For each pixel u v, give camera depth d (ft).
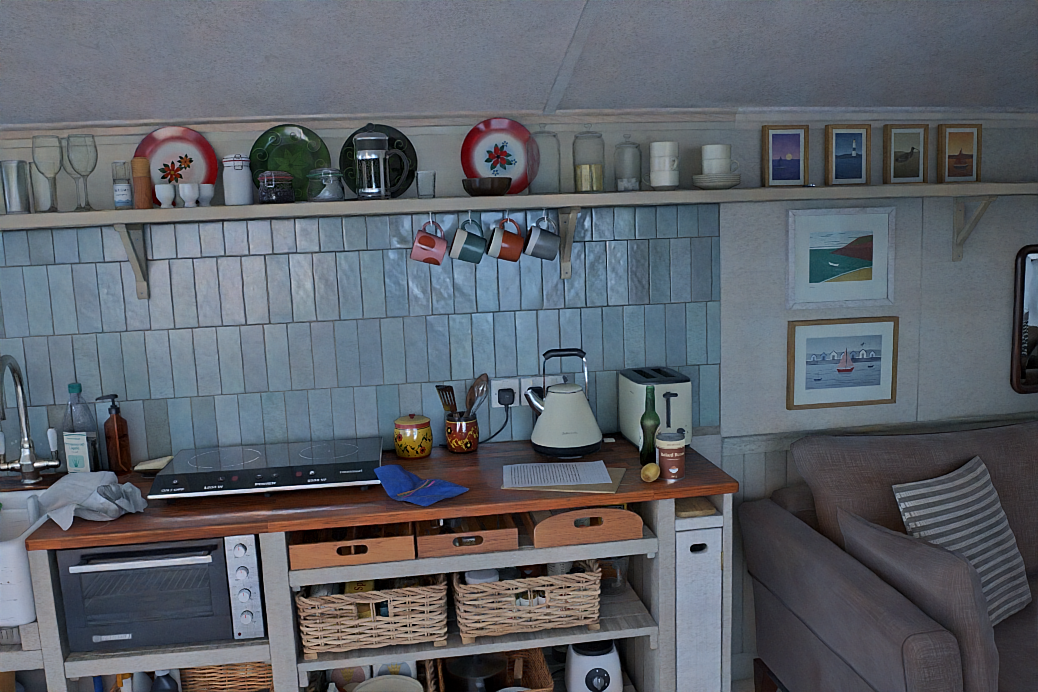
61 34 6.190
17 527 7.559
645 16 6.671
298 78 7.255
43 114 7.481
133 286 8.085
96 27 6.145
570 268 8.652
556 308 8.761
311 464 7.459
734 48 7.325
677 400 8.103
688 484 7.223
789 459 9.380
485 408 8.779
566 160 8.578
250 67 6.983
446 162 8.399
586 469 7.718
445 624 7.217
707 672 7.491
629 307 8.873
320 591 7.117
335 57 6.942
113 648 6.686
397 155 8.267
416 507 6.888
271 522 6.657
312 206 7.561
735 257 8.992
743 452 9.265
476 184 7.824
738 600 9.520
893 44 7.439
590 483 7.307
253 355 8.346
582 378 8.895
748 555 8.928
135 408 8.240
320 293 8.365
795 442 8.494
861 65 7.831
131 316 8.119
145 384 8.224
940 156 9.061
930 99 8.754
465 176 8.310
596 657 8.015
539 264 8.664
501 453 8.418
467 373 8.700
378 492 7.312
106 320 8.085
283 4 6.083
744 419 9.259
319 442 8.223
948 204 9.291
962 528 7.445
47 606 6.520
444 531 7.419
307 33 6.521
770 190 8.195
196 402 8.322
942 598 6.236
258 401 8.413
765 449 9.299
